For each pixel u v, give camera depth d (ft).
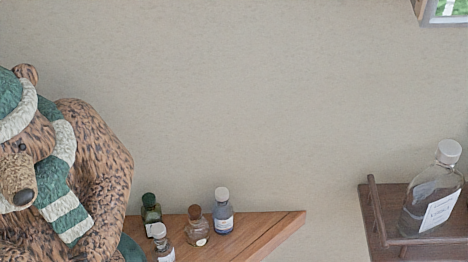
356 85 2.975
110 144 2.730
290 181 3.517
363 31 2.735
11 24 2.675
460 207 3.416
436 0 2.227
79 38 2.737
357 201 3.669
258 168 3.427
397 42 2.784
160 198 3.616
